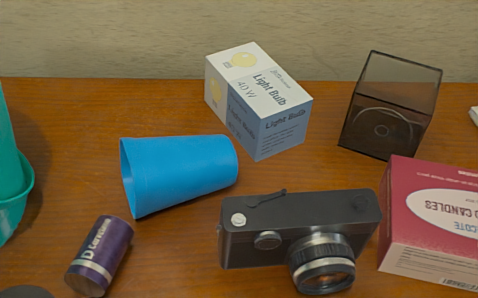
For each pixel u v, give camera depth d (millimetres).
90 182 482
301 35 598
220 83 519
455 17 590
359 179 503
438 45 618
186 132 536
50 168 491
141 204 427
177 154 436
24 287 286
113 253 397
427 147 540
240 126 512
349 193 399
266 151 508
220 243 409
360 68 639
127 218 455
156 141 443
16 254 423
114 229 407
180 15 571
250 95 488
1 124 382
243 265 421
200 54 611
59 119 539
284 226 377
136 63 616
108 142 520
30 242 432
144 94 575
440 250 396
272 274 423
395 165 457
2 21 565
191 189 445
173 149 439
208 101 564
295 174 503
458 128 564
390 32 601
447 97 602
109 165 498
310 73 641
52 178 482
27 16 562
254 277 420
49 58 605
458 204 429
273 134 494
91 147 513
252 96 488
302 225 378
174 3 559
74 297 399
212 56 529
